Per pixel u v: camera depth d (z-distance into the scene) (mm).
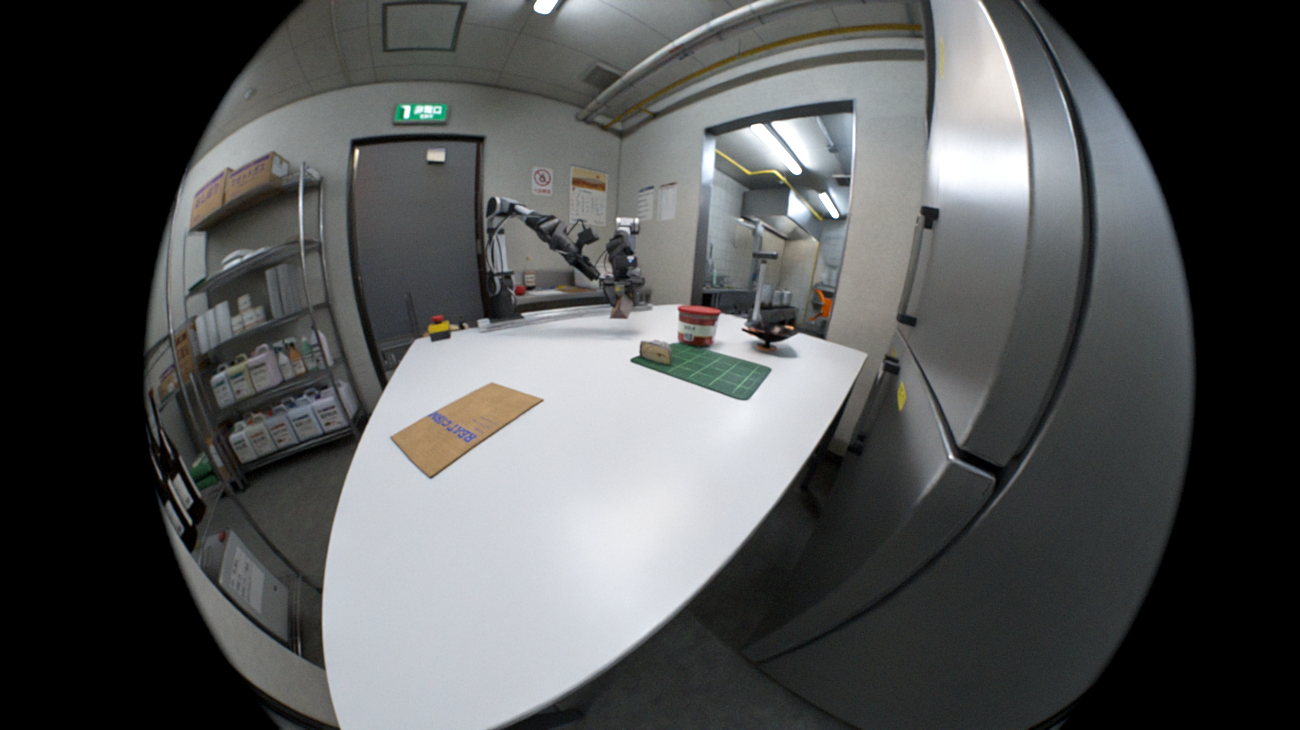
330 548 90
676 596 151
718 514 224
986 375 108
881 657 169
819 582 293
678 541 196
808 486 1162
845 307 1093
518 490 225
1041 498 64
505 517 194
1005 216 82
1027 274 66
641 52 880
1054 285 51
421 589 110
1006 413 93
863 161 789
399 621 80
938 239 334
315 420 722
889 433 377
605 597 146
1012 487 86
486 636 99
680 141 1447
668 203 1703
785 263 5059
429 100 725
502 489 222
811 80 744
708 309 747
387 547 125
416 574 118
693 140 1376
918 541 150
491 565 149
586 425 343
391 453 224
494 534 175
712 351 685
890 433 369
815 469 1080
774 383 520
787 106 897
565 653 104
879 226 858
